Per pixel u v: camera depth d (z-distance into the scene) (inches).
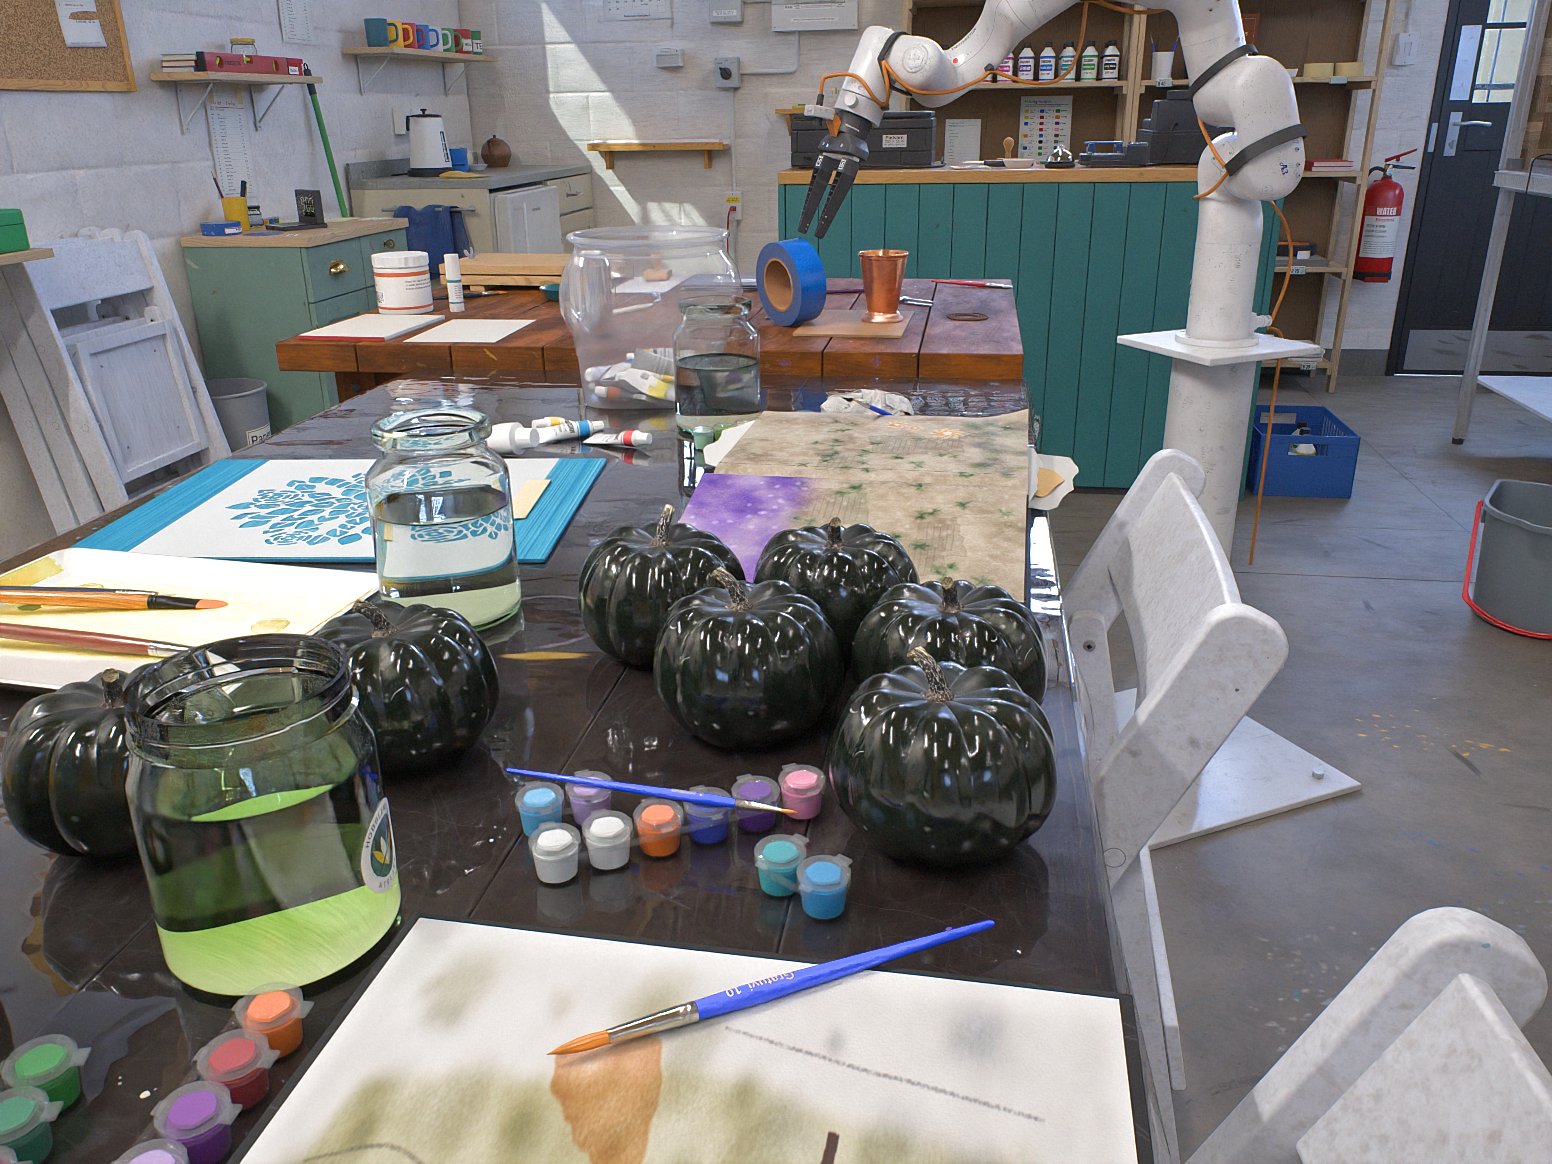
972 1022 18.54
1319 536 128.82
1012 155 199.72
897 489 40.79
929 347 68.30
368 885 20.43
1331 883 71.69
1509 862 73.37
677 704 27.24
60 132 118.29
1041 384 139.51
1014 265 135.21
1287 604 111.55
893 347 68.47
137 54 128.52
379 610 26.77
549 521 43.19
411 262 81.35
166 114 133.55
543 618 35.48
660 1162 16.17
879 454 45.75
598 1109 17.05
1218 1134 23.28
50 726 22.94
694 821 24.13
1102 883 36.98
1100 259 133.46
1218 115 67.78
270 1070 18.81
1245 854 74.59
